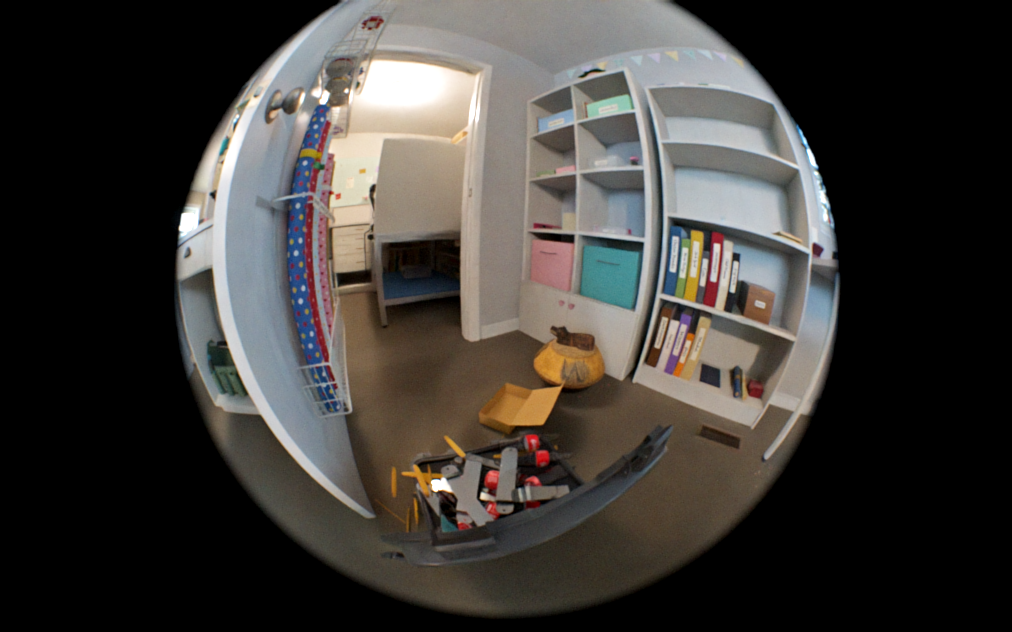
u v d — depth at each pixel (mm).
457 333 1559
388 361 1104
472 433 696
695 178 772
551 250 1345
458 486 303
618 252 989
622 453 546
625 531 213
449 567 134
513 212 1440
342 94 304
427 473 387
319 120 230
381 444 548
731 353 689
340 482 214
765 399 299
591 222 1221
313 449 197
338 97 301
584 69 1053
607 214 1327
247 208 111
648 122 732
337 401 350
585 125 995
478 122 1103
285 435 132
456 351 1311
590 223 1217
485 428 729
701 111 501
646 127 709
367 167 2435
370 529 184
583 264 1171
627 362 976
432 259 2808
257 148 81
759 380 458
